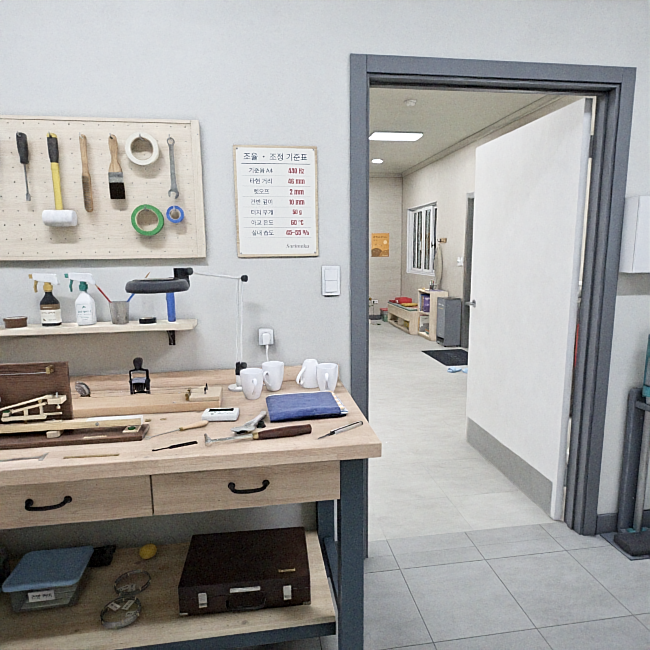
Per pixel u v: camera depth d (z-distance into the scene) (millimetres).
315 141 1835
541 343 2486
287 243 1875
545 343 2451
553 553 2180
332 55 1794
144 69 1708
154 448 1299
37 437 1345
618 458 2279
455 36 1849
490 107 4929
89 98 1697
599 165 2076
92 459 1235
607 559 2133
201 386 1836
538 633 1729
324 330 1962
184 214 1788
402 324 8417
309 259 1906
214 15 1713
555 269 2347
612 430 2249
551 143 2343
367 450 1319
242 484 1333
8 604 1641
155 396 1668
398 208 9226
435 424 3800
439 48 1848
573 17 1905
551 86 1959
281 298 1914
